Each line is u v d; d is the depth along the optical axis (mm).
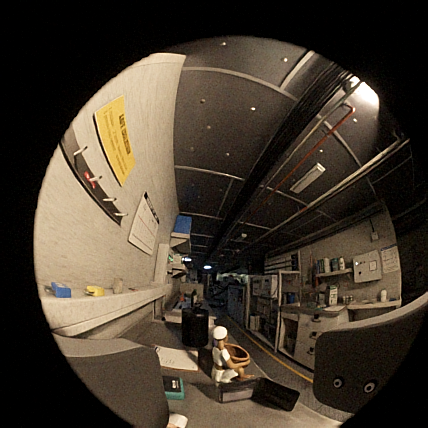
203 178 1021
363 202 946
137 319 472
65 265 75
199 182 1069
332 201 1120
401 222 766
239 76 224
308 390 540
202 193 1229
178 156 760
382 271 724
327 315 994
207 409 119
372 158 403
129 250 434
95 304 82
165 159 622
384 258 716
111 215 260
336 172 737
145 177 452
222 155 787
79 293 98
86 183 112
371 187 678
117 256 335
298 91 250
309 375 798
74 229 108
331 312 941
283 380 846
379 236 812
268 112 439
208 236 2449
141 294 266
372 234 898
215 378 257
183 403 122
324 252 1737
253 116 479
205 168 908
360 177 645
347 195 950
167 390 138
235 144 693
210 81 249
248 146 703
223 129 578
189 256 4638
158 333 528
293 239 2405
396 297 422
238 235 2357
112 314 121
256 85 275
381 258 764
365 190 767
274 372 1049
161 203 798
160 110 278
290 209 1420
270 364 1258
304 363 998
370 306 641
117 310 142
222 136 630
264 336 2193
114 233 304
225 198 1313
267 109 420
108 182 209
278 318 1786
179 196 1259
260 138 631
